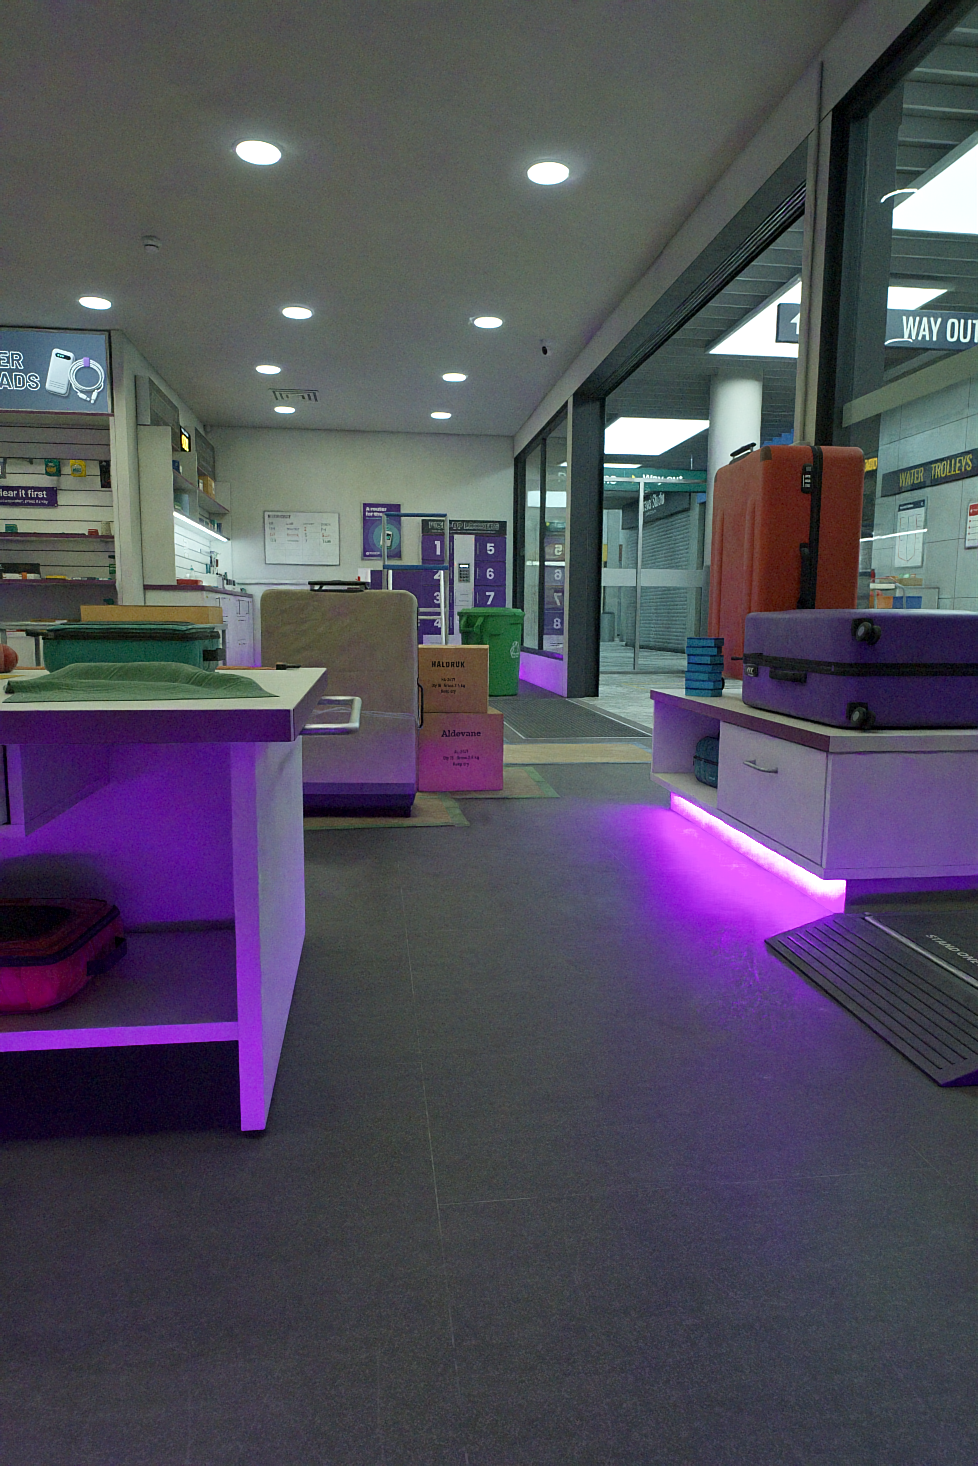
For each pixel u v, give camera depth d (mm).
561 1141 1169
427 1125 1203
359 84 3515
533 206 4547
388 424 9738
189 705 1076
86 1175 1090
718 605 3025
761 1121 1219
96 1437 743
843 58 3130
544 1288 913
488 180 4280
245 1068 1155
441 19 3129
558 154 4034
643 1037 1461
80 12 3107
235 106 3674
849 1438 748
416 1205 1040
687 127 3804
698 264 4626
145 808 1450
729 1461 727
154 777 1446
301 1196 1054
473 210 4597
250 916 1130
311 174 4235
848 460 2636
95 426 6967
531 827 2916
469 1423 759
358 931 1942
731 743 2501
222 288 5723
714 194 4301
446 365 7435
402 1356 827
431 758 3480
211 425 9861
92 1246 968
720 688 2920
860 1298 902
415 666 3014
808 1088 1306
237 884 1123
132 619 5162
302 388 8225
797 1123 1215
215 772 1457
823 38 3215
